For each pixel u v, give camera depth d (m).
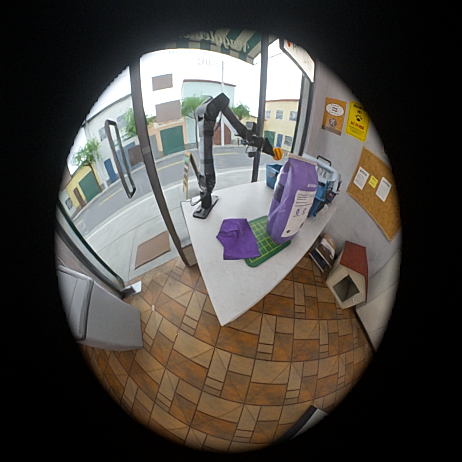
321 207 0.485
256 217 0.472
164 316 0.753
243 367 0.548
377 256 0.417
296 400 0.285
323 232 1.254
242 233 0.387
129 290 0.811
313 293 0.870
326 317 0.680
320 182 0.625
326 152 0.800
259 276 0.301
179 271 1.049
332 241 1.017
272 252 0.349
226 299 0.261
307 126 0.709
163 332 0.665
